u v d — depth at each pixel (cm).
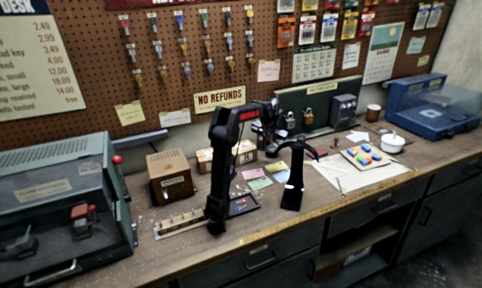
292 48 130.9
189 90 119.9
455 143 141.7
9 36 86.4
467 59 162.1
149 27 101.4
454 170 135.4
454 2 163.6
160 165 108.5
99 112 108.7
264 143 148.3
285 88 140.6
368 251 172.9
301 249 110.8
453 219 170.7
